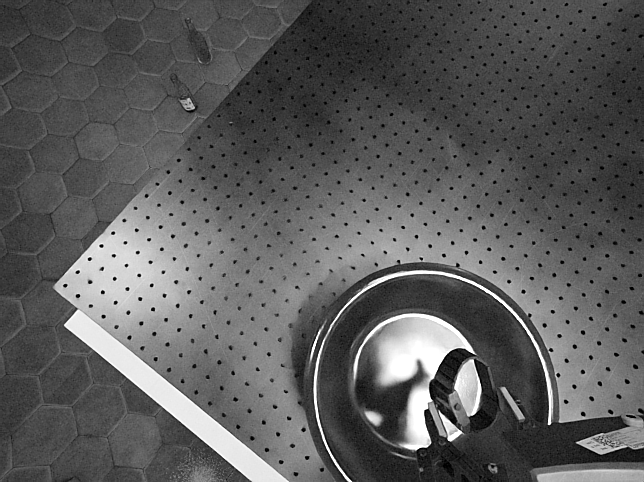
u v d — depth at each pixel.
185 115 1.480
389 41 0.641
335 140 0.600
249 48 1.550
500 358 0.475
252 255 0.558
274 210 0.573
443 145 0.602
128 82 1.510
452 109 0.616
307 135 0.601
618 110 0.620
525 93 0.624
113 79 1.507
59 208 1.390
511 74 0.631
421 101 0.622
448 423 0.480
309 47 0.635
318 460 0.501
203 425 0.510
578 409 0.521
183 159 0.588
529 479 0.151
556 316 0.548
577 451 0.154
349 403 0.478
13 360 1.278
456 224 0.574
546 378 0.429
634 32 0.648
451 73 0.630
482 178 0.591
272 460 0.500
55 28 1.544
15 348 1.286
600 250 0.570
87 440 1.229
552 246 0.570
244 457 0.503
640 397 0.527
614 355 0.544
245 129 0.601
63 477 1.209
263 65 0.626
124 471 1.212
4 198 1.394
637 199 0.588
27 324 1.313
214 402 0.514
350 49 0.636
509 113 0.616
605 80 0.631
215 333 0.533
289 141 0.598
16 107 1.473
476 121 0.612
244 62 1.536
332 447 0.411
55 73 1.518
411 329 0.504
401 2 0.658
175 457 1.222
